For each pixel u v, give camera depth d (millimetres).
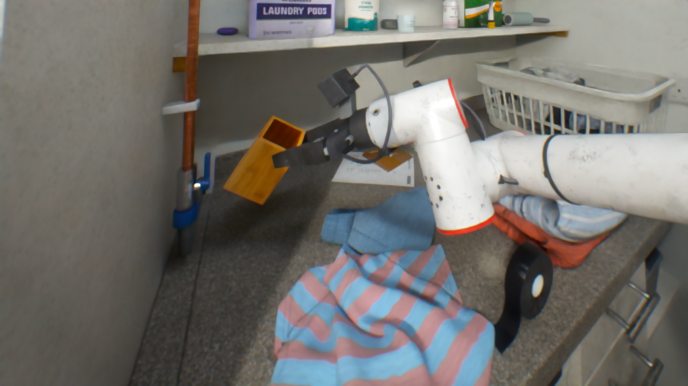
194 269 434
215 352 329
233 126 697
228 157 677
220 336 345
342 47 858
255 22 536
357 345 314
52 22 166
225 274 426
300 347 321
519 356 326
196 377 307
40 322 164
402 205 550
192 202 409
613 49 973
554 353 333
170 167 456
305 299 384
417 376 290
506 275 373
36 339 161
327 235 474
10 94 138
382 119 386
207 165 422
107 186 241
